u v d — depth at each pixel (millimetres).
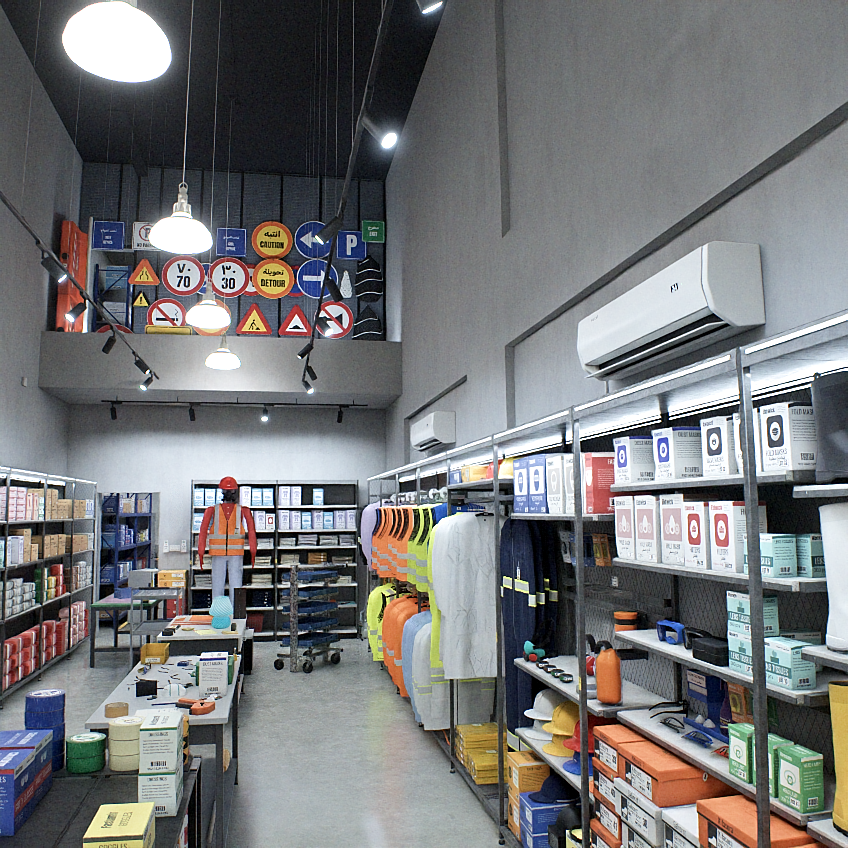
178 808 2023
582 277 4185
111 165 11137
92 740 2322
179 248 4920
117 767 2316
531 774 3832
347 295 11541
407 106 9747
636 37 3688
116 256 13644
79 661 8924
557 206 4569
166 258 11134
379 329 11505
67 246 9639
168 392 9752
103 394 9851
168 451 10860
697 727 2708
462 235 6926
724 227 2954
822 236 2402
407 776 5044
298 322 11370
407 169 9937
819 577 2050
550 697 3906
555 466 3562
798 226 2519
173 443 10887
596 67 4168
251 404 10939
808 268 2470
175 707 3662
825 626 2270
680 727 2675
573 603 4249
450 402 7626
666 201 3271
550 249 4683
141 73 2918
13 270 8238
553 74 4834
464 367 6796
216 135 10423
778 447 2059
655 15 3494
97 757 2319
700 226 3127
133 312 10940
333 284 5154
